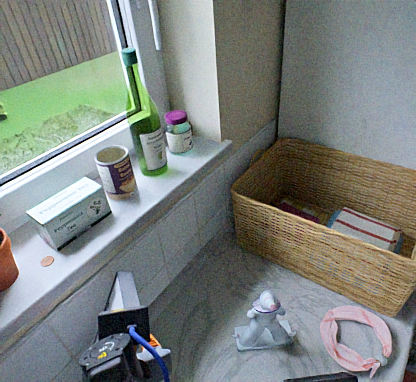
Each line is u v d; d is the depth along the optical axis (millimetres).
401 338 824
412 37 814
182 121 829
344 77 962
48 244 652
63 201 639
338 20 890
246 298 942
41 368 627
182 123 832
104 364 330
